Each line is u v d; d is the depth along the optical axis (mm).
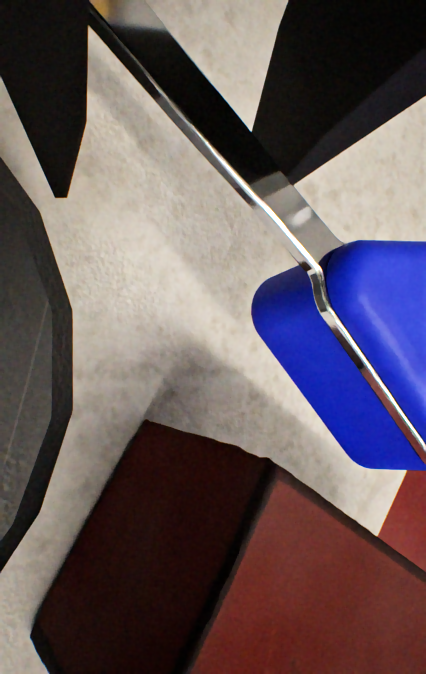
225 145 66
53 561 119
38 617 115
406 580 104
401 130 181
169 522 100
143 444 123
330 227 163
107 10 60
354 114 64
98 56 124
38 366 86
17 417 84
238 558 83
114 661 90
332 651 93
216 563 86
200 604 83
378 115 65
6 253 83
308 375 84
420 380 72
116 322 127
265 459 89
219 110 67
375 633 99
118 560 105
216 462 99
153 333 132
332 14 65
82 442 123
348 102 63
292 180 77
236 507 89
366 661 98
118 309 127
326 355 78
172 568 92
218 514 91
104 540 113
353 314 70
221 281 143
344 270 69
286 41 72
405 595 104
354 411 82
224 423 143
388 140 177
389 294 71
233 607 83
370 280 69
